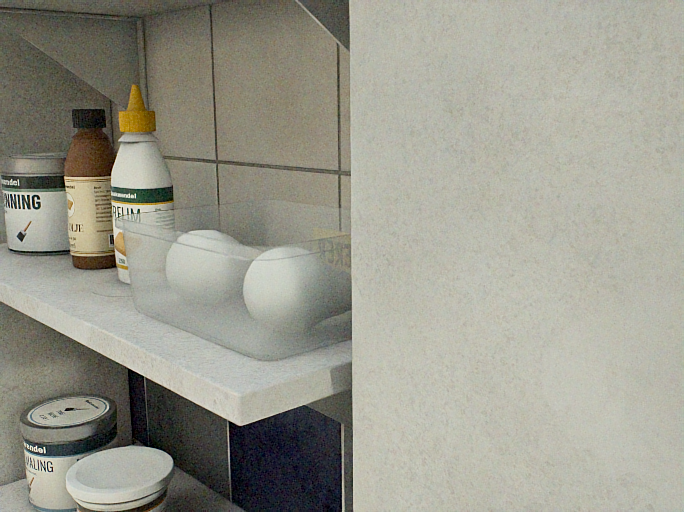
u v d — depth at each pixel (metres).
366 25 0.410
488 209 0.370
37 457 0.880
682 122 0.299
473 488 0.401
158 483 0.802
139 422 1.072
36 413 0.914
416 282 0.410
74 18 0.869
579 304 0.342
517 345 0.369
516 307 0.366
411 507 0.437
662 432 0.322
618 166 0.320
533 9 0.338
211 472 0.940
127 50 0.916
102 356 1.043
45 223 0.832
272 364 0.482
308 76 0.705
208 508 0.900
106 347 0.558
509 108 0.354
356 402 0.458
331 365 0.480
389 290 0.425
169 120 0.900
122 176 0.679
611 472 0.342
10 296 0.700
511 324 0.370
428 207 0.397
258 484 0.863
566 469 0.359
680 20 0.294
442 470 0.416
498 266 0.370
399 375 0.429
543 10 0.334
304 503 0.802
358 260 0.440
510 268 0.366
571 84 0.330
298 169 0.737
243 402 0.436
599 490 0.348
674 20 0.296
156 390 1.020
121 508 0.789
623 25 0.310
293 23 0.710
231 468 0.903
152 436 1.048
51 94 0.951
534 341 0.362
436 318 0.403
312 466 0.782
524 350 0.366
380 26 0.403
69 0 0.763
